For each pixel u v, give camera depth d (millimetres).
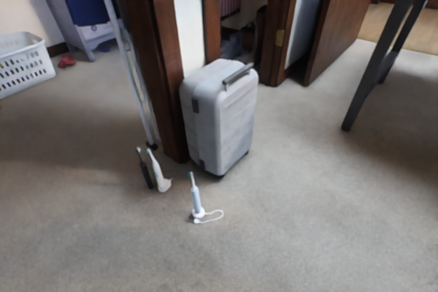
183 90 882
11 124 1476
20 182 1157
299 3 1423
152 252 907
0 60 1575
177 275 848
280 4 1329
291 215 999
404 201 1031
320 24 1385
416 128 1353
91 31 1936
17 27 1886
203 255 895
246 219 993
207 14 883
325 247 903
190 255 896
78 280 844
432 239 915
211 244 923
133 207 1045
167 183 1104
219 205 1042
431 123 1379
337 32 1638
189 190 1100
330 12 1368
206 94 826
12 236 966
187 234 954
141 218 1007
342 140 1300
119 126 1433
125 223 993
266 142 1304
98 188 1120
